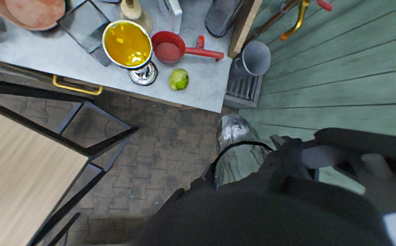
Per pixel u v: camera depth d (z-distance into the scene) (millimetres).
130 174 1185
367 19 550
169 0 288
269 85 1023
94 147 460
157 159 1235
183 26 382
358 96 531
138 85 364
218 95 425
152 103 1185
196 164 1335
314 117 672
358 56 555
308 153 84
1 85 459
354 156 58
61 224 1082
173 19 317
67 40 318
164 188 1273
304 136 701
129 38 252
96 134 1094
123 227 1205
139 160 1195
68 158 379
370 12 545
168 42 369
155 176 1242
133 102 1145
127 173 1178
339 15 652
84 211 1116
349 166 73
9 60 295
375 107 482
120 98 1118
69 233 1101
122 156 1158
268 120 964
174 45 375
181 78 341
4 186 349
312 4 635
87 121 1071
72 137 1054
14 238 362
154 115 1198
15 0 285
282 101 879
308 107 721
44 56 309
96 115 1084
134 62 288
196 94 407
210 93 418
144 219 1249
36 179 364
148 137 1199
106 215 1162
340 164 77
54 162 372
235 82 1263
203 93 412
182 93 396
